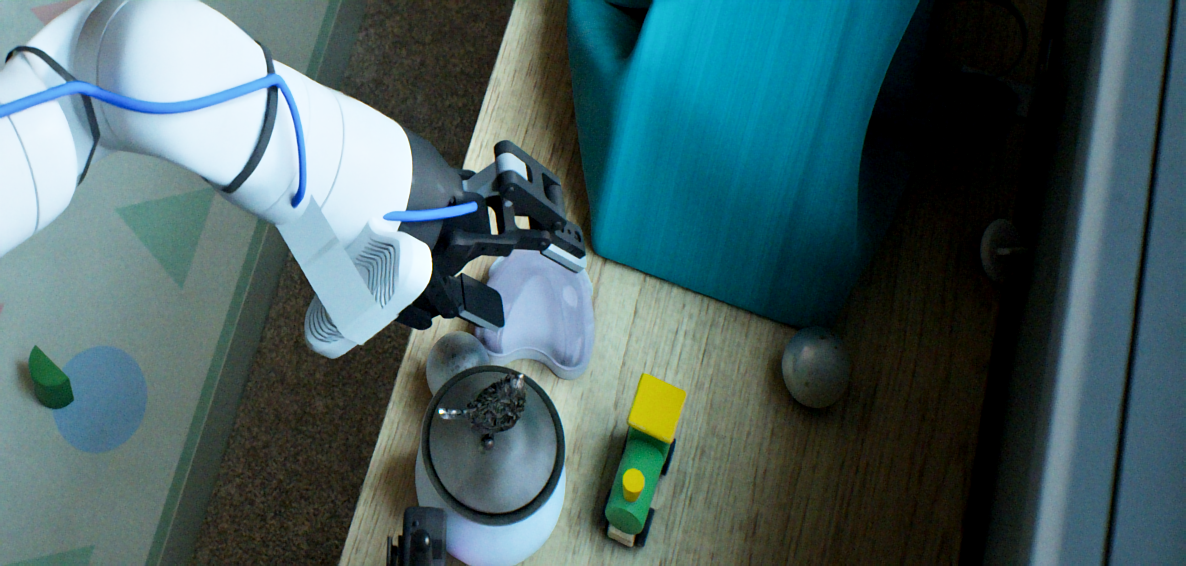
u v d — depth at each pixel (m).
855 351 1.188
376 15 2.135
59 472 1.895
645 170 1.187
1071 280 0.881
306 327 1.036
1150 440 0.835
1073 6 1.285
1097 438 0.843
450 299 1.116
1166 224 0.885
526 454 1.084
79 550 1.853
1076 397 0.853
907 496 1.139
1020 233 1.286
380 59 2.106
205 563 1.843
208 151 0.940
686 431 1.173
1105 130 0.917
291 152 0.979
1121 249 0.886
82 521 1.867
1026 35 1.193
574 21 1.257
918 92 1.203
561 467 1.090
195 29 0.920
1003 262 1.188
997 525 1.110
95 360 1.951
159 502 1.869
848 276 1.156
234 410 1.915
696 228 1.188
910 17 1.143
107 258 2.008
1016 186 1.232
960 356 1.179
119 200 2.041
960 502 1.134
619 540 1.133
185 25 0.917
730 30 1.144
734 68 1.140
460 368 1.162
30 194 0.892
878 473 1.148
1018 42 1.284
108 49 0.923
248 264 1.988
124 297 1.984
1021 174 1.346
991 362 1.281
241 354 1.941
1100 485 0.832
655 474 1.123
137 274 1.995
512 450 1.082
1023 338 1.173
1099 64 0.936
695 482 1.157
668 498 1.154
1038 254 1.190
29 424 1.924
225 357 1.938
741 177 1.150
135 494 1.876
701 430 1.173
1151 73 0.929
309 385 1.923
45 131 0.894
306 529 1.849
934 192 1.236
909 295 1.202
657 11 1.158
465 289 1.142
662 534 1.143
